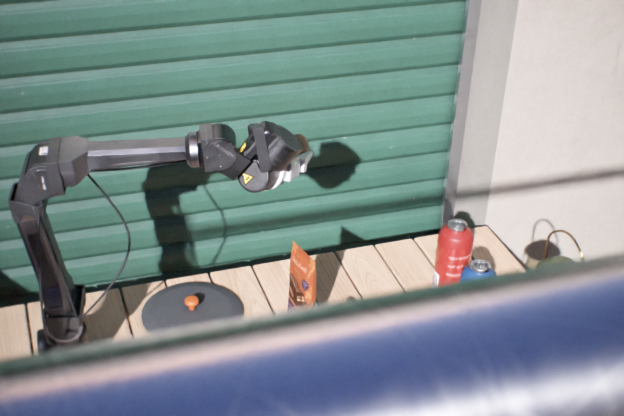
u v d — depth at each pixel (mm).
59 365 87
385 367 89
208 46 2006
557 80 2101
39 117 1981
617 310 96
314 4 2028
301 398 86
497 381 90
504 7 2028
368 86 2173
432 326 93
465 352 91
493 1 2070
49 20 1878
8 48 1889
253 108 2114
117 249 2202
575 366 92
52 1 1872
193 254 2270
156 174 2128
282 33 2041
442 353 91
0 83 1923
